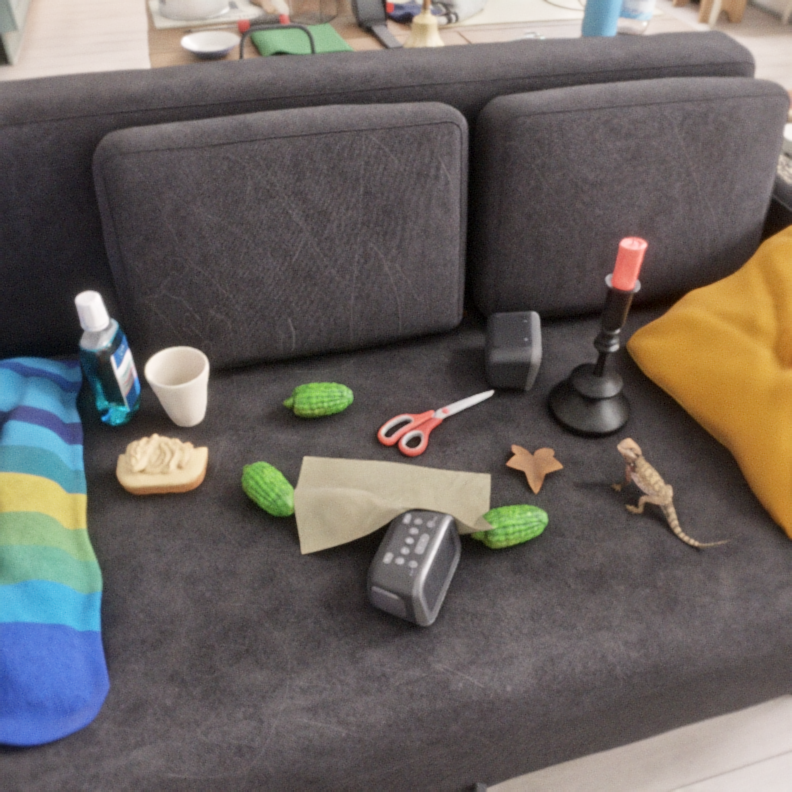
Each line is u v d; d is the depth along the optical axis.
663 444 1.143
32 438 0.981
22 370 1.121
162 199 1.035
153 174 1.017
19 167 1.080
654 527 1.028
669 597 0.950
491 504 1.051
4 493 0.895
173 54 1.412
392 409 1.186
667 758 1.213
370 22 1.524
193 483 1.048
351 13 1.617
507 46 1.241
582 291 1.303
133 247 1.064
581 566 0.981
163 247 1.068
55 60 3.497
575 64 1.223
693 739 1.236
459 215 1.182
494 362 1.179
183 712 0.828
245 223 1.076
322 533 0.983
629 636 0.905
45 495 0.924
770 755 1.217
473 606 0.932
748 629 0.929
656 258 1.298
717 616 0.931
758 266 1.180
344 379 1.235
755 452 1.052
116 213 1.039
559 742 0.941
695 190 1.250
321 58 1.179
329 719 0.827
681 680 0.920
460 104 1.197
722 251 1.336
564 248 1.240
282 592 0.940
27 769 0.779
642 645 0.899
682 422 1.181
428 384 1.232
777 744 1.230
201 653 0.881
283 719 0.825
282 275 1.133
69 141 1.075
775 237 1.198
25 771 0.778
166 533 1.002
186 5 1.522
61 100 1.062
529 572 0.972
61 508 0.945
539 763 0.986
